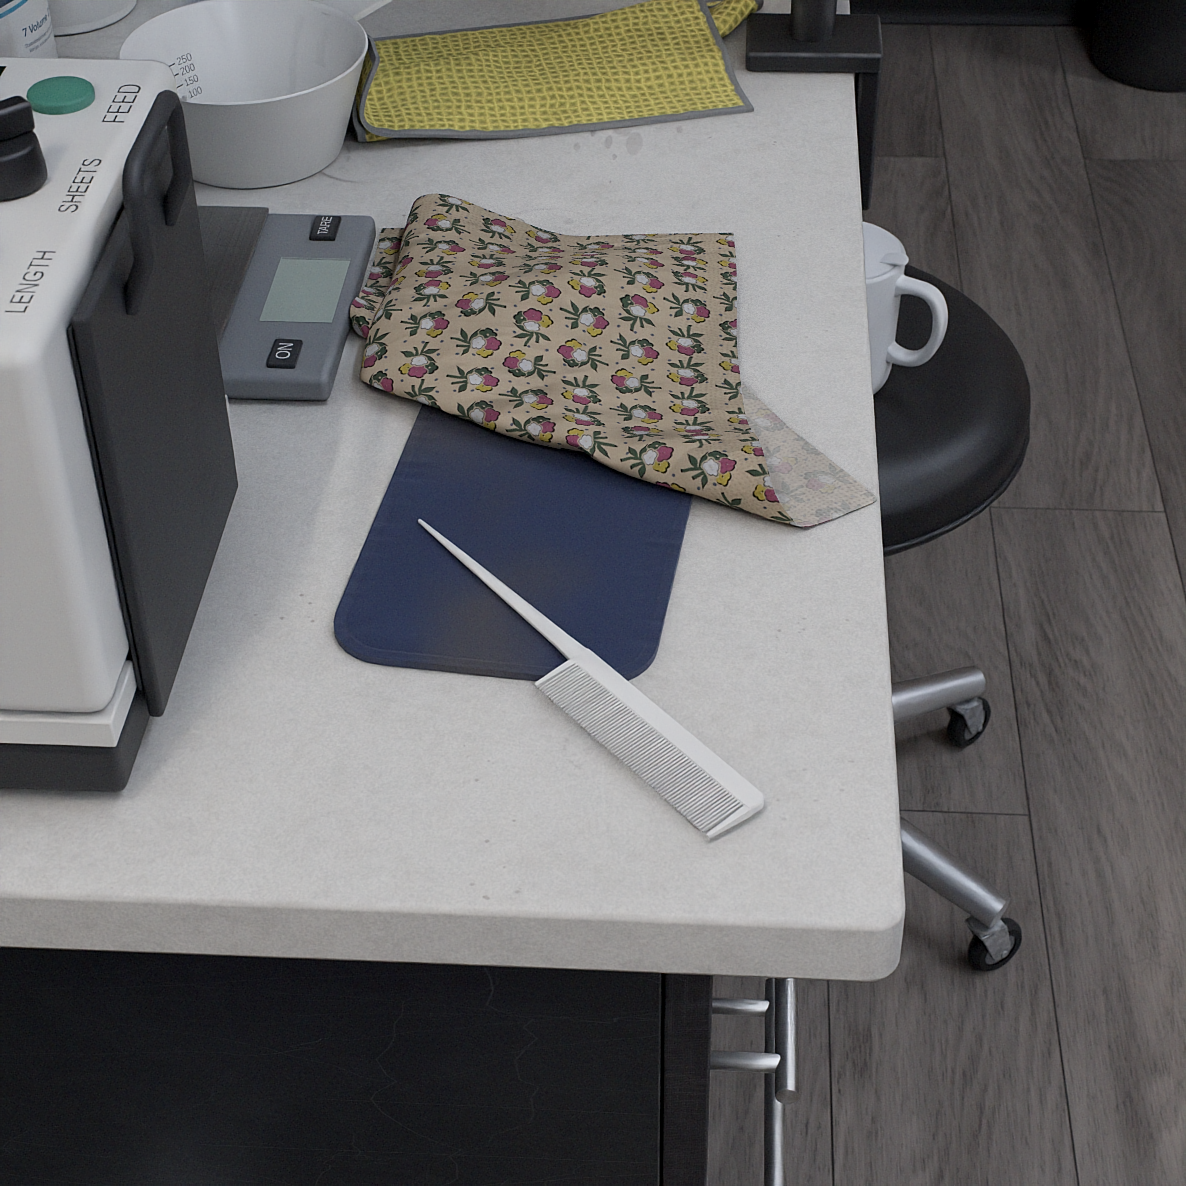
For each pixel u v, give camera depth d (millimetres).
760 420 954
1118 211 2711
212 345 842
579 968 749
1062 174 2788
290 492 921
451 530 892
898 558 2171
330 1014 819
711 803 762
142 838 761
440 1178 881
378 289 1044
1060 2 3120
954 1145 1618
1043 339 2483
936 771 1931
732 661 832
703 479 896
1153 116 2910
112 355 706
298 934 746
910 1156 1611
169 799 777
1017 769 1931
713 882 742
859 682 821
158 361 763
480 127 1168
